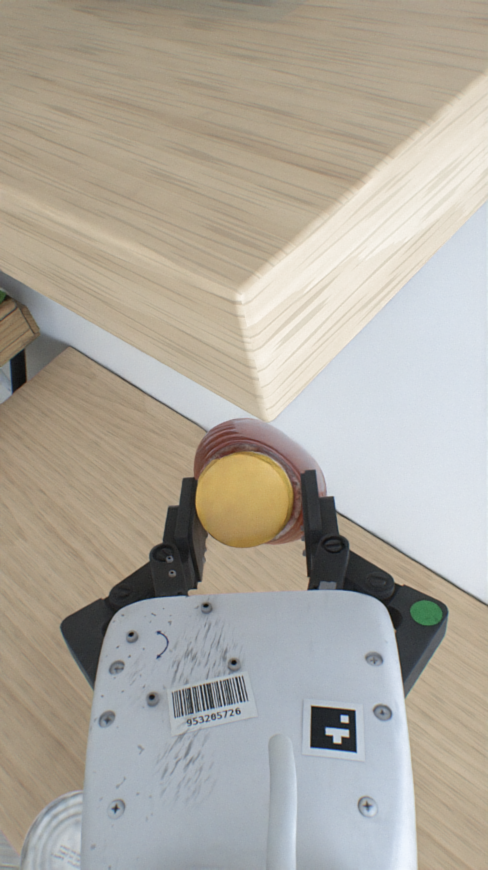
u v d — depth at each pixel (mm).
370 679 198
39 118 146
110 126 137
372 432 498
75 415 788
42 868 411
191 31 160
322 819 166
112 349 771
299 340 114
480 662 531
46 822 428
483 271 321
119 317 133
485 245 310
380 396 458
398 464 504
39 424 790
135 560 651
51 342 926
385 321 399
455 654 538
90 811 178
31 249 141
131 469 722
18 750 559
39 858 415
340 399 497
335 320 120
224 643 213
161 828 168
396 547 609
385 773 176
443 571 576
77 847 415
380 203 113
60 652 606
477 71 123
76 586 646
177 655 212
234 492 278
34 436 780
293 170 113
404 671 217
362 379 459
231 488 279
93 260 123
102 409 785
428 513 524
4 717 579
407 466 497
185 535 266
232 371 115
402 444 481
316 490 278
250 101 132
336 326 121
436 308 361
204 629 220
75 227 119
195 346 118
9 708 583
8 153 139
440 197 129
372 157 111
